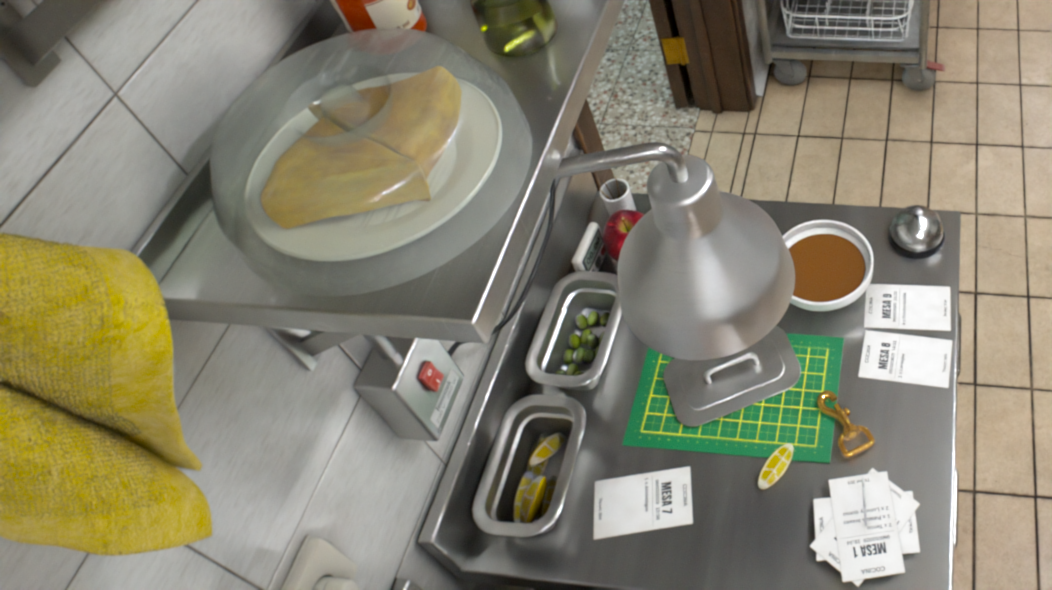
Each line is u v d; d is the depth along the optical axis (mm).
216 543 737
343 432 894
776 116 2756
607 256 1395
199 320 667
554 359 1252
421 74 711
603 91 2867
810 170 2607
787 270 914
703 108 2781
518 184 698
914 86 2777
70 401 510
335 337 796
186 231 681
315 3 819
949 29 2974
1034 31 2946
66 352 486
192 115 692
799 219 1423
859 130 2700
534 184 708
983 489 1982
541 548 1112
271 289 651
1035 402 2108
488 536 1125
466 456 1093
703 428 1201
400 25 796
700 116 2772
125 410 529
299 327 658
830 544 1082
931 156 2621
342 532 899
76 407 514
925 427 1188
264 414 784
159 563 682
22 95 562
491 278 648
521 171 705
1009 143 2636
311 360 831
